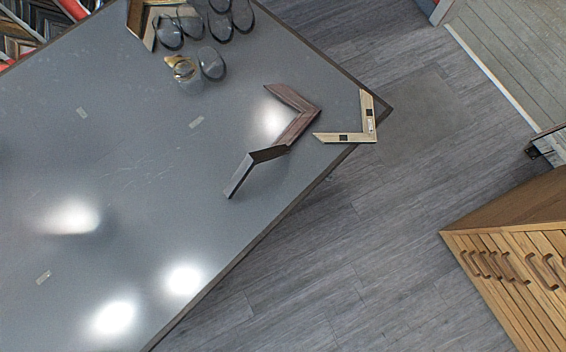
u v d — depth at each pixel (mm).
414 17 1970
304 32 1940
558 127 1506
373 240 1516
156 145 767
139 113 797
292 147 762
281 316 1409
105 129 783
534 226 884
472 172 1625
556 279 855
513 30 1928
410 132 1693
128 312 643
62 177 742
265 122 785
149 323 636
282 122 785
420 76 1824
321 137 753
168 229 699
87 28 891
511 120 1723
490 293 1287
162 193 726
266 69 838
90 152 763
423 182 1610
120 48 866
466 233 1237
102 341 626
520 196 1290
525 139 1684
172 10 881
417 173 1627
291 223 1547
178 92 817
